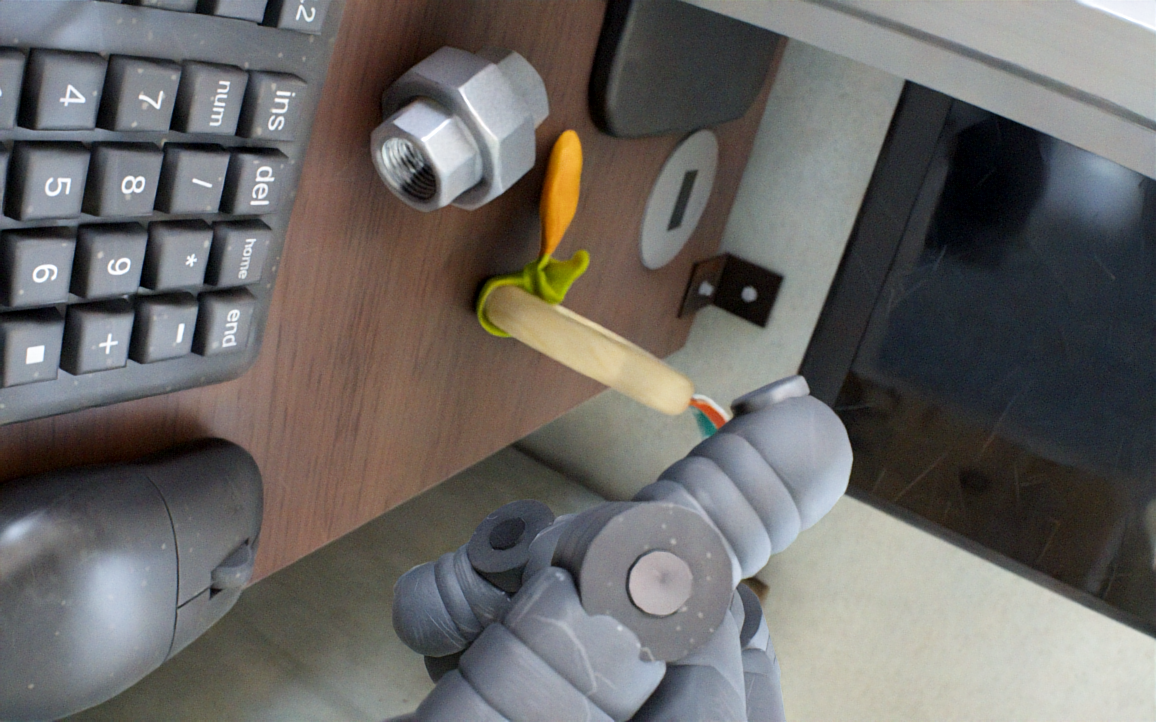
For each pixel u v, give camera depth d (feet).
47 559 0.648
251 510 0.864
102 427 0.776
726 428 0.314
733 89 1.540
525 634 0.276
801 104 1.847
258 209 0.717
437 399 1.250
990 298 1.220
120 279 0.637
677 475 0.301
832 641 2.077
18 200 0.551
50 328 0.604
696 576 0.284
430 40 0.928
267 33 0.672
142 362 0.688
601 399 2.225
